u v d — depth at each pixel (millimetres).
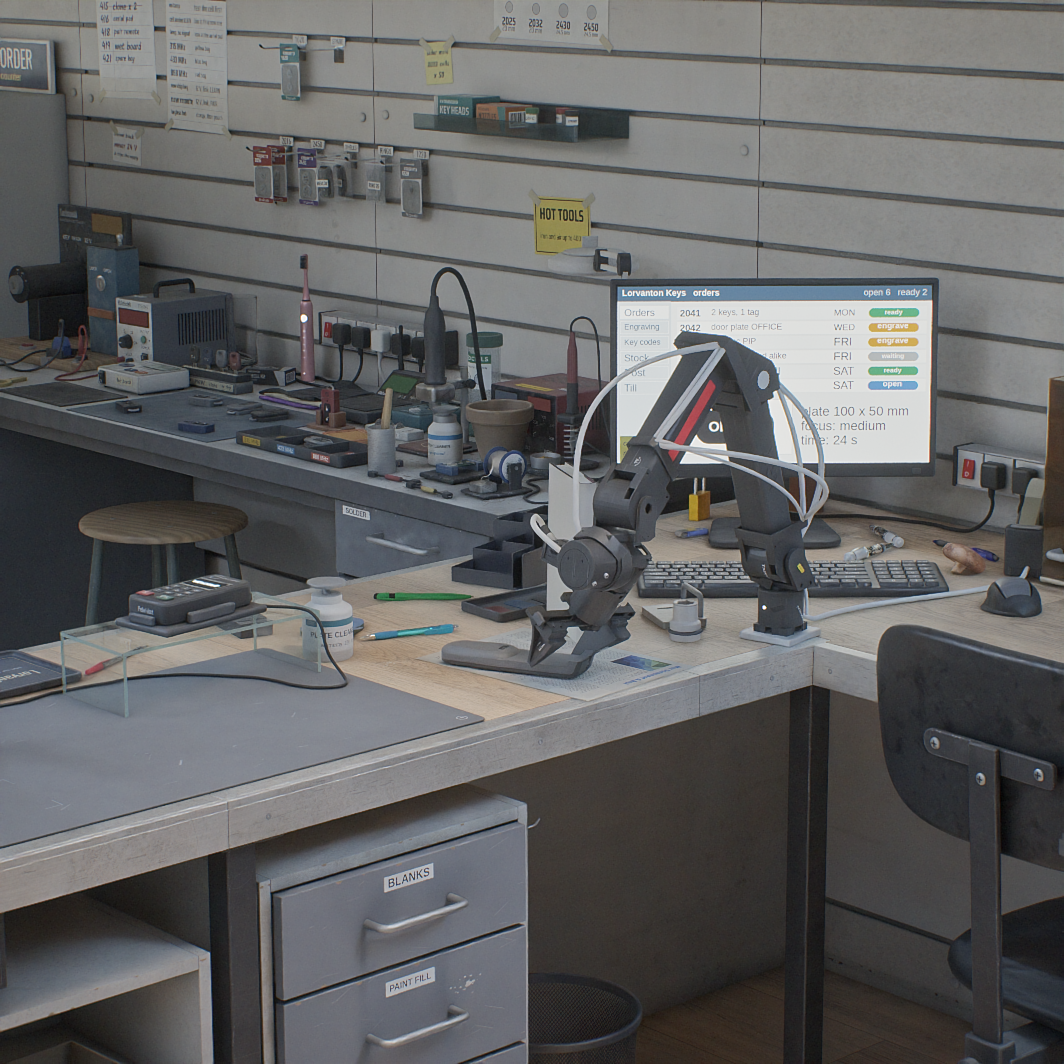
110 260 5574
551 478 3733
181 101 5708
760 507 3580
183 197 5757
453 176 5108
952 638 3167
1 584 5483
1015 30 4109
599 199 4828
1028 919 3525
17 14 6120
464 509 4293
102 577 5645
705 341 3455
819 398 4210
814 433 3593
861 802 4583
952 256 4263
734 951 4631
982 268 4224
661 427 3403
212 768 3124
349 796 3137
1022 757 3095
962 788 3200
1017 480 4148
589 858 4356
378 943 3229
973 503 4307
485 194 5049
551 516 3740
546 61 4874
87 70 5972
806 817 3738
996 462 4193
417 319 5249
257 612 3463
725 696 3543
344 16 5273
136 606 3394
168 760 3153
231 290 5681
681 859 4503
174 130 5744
